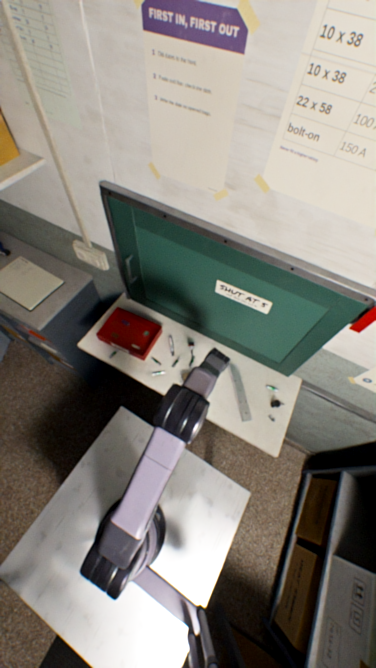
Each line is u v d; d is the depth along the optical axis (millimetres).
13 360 2037
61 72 603
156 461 433
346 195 519
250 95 472
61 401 1907
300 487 1743
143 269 1020
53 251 1329
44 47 579
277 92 452
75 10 500
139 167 702
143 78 534
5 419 1815
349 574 1017
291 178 544
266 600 1446
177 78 504
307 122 462
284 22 388
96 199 879
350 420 1203
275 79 440
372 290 640
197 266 856
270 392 1080
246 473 1760
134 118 606
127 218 835
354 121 432
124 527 450
